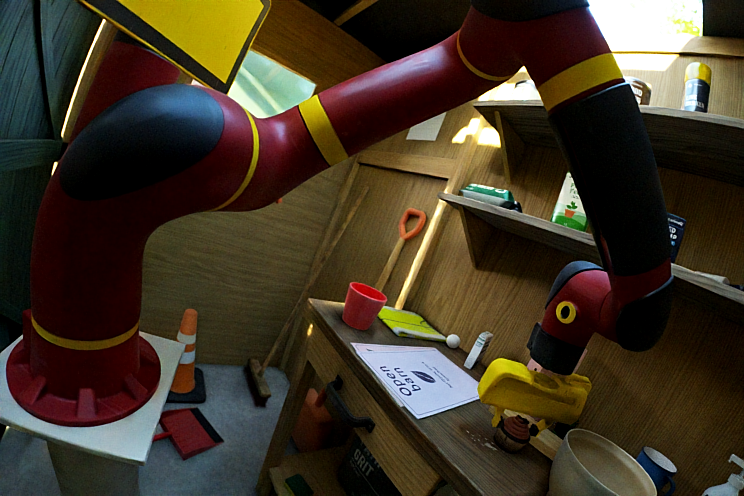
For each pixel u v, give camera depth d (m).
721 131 0.302
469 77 0.357
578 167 0.245
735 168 0.341
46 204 0.159
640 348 0.259
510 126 0.772
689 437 0.362
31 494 0.409
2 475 0.381
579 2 0.174
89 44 0.653
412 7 0.991
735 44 0.341
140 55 0.189
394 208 1.289
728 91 0.379
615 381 0.526
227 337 1.533
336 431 1.254
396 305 1.093
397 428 0.464
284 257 1.582
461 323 0.904
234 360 1.604
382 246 1.296
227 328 1.517
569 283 0.379
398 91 0.354
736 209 0.374
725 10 0.312
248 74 2.076
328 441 1.283
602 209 0.233
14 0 0.244
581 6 0.176
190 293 1.336
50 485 0.477
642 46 0.550
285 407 0.833
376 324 0.808
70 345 0.205
